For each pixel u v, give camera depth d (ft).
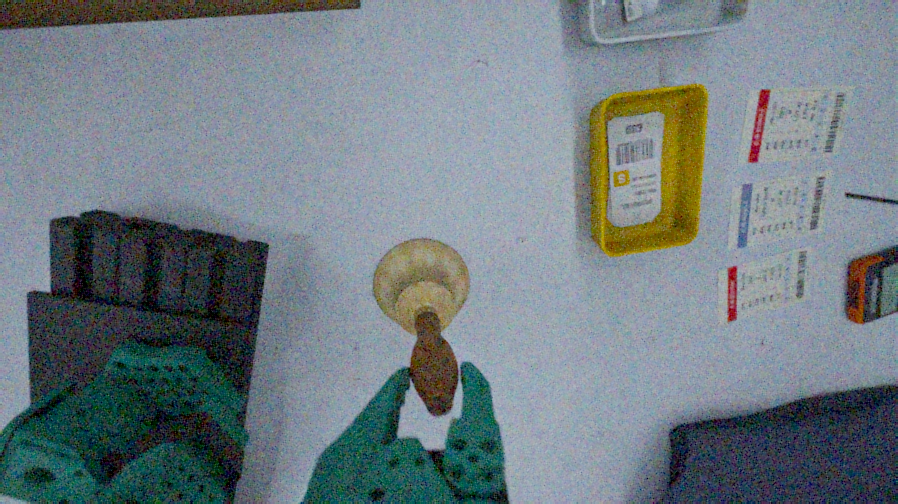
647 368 1.260
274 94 0.882
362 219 0.992
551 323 1.160
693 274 1.177
